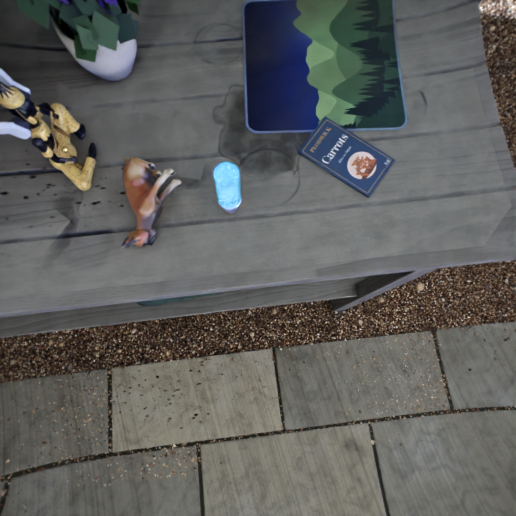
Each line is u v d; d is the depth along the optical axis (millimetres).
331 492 1200
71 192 509
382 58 568
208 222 511
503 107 1584
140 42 574
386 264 486
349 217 503
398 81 558
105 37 454
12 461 1221
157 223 499
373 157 523
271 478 1208
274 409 1262
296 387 1281
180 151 527
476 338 1331
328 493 1200
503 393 1285
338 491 1201
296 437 1241
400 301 1365
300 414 1259
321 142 527
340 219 502
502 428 1258
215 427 1246
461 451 1237
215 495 1194
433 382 1292
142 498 1193
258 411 1260
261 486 1202
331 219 502
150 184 483
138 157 523
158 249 489
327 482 1207
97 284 476
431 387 1287
